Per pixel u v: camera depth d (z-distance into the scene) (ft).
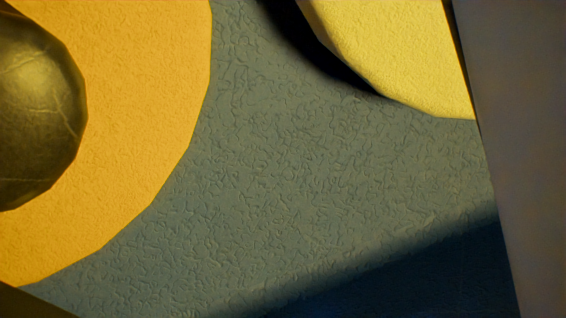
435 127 1.183
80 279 1.124
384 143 1.172
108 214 1.033
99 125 0.996
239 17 1.084
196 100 1.024
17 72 0.859
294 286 1.190
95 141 1.001
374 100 1.153
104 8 0.965
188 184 1.124
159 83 1.004
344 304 1.165
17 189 0.892
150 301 1.154
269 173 1.146
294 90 1.124
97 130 0.997
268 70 1.110
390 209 1.199
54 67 0.871
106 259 1.125
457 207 1.221
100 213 1.030
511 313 1.105
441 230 1.218
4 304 0.306
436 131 1.185
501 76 0.168
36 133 0.875
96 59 0.976
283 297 1.185
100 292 1.135
